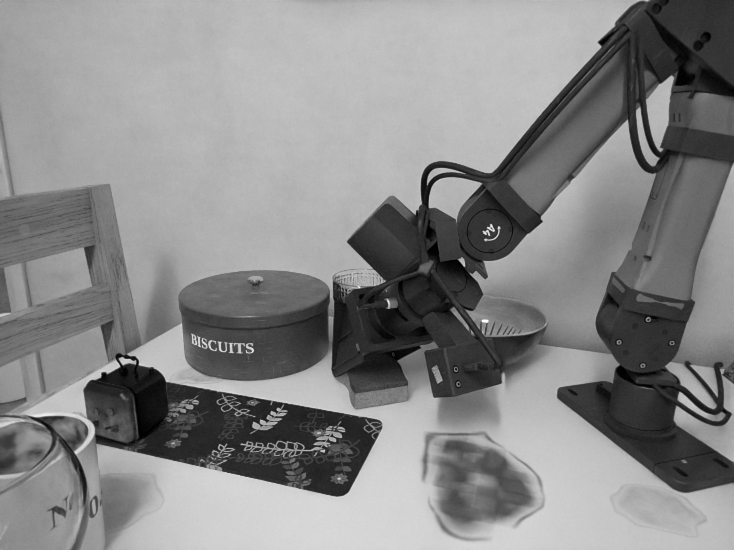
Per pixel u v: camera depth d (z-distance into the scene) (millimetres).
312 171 876
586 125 494
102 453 546
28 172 1054
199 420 599
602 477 523
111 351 806
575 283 797
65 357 1153
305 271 927
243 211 933
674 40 460
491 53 752
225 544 435
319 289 768
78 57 954
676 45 466
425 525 459
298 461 533
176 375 706
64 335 718
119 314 788
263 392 668
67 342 1140
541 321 736
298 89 849
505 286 830
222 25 859
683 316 527
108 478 510
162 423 592
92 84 960
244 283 783
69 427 428
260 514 468
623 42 451
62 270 1093
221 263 974
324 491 492
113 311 786
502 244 539
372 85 812
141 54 915
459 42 761
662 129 713
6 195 1073
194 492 493
